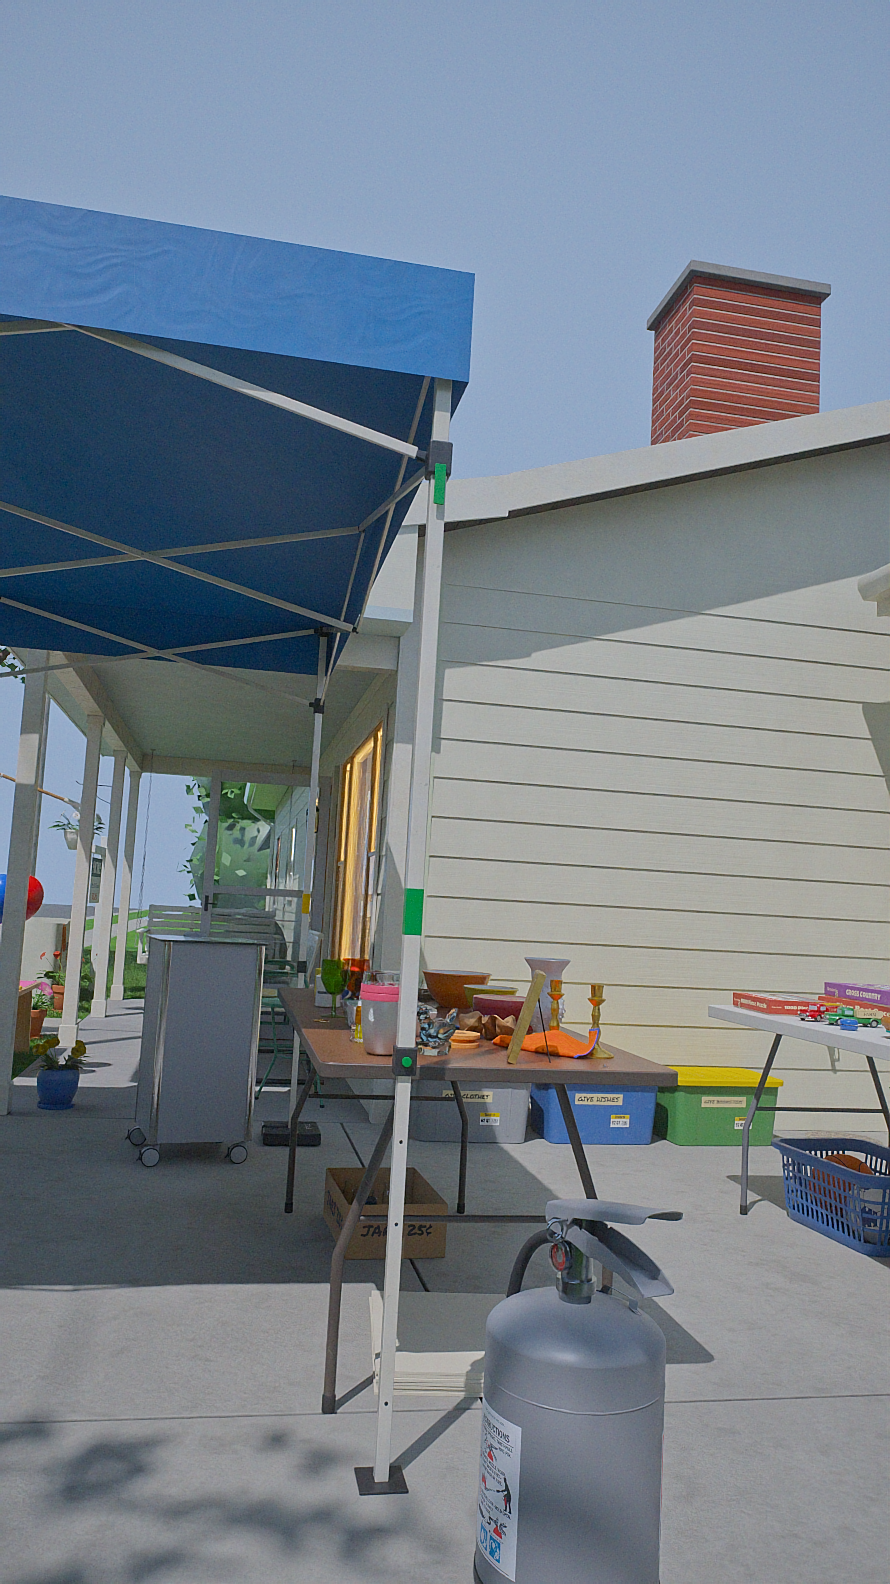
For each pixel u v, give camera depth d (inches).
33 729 203.17
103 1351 97.61
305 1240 133.04
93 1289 112.67
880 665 237.02
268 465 136.48
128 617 192.47
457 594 220.15
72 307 79.49
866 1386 99.05
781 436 223.08
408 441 104.40
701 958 223.31
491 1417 46.03
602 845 221.29
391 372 104.73
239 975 171.57
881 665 237.07
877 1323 115.25
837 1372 101.86
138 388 127.18
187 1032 167.86
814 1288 125.47
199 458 141.76
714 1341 107.89
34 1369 93.14
